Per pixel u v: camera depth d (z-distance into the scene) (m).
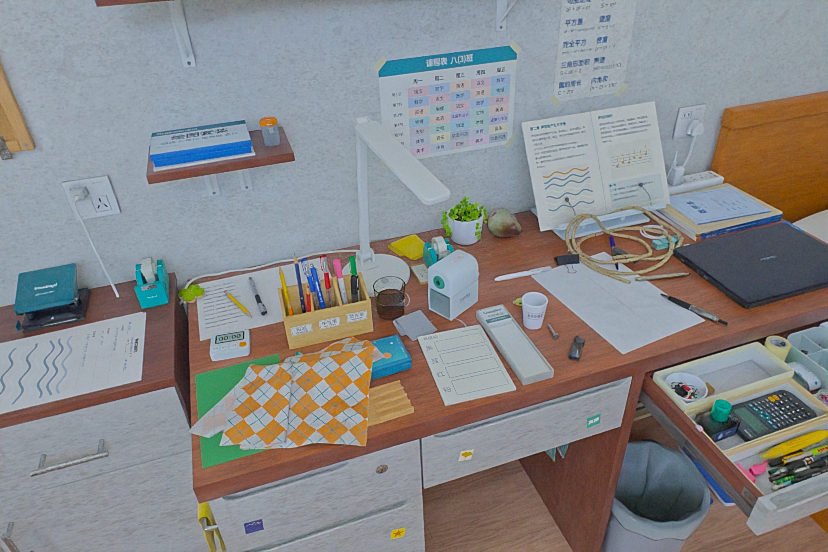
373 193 1.413
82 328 1.170
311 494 0.990
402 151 1.049
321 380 1.020
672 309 1.201
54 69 1.068
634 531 1.357
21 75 1.057
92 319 1.195
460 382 1.043
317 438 0.940
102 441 1.066
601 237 1.445
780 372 1.168
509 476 1.766
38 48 1.044
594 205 1.439
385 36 1.228
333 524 1.076
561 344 1.125
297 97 1.235
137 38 1.085
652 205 1.449
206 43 1.126
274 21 1.144
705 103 1.597
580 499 1.447
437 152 1.410
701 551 1.552
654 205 1.446
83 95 1.105
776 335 1.235
